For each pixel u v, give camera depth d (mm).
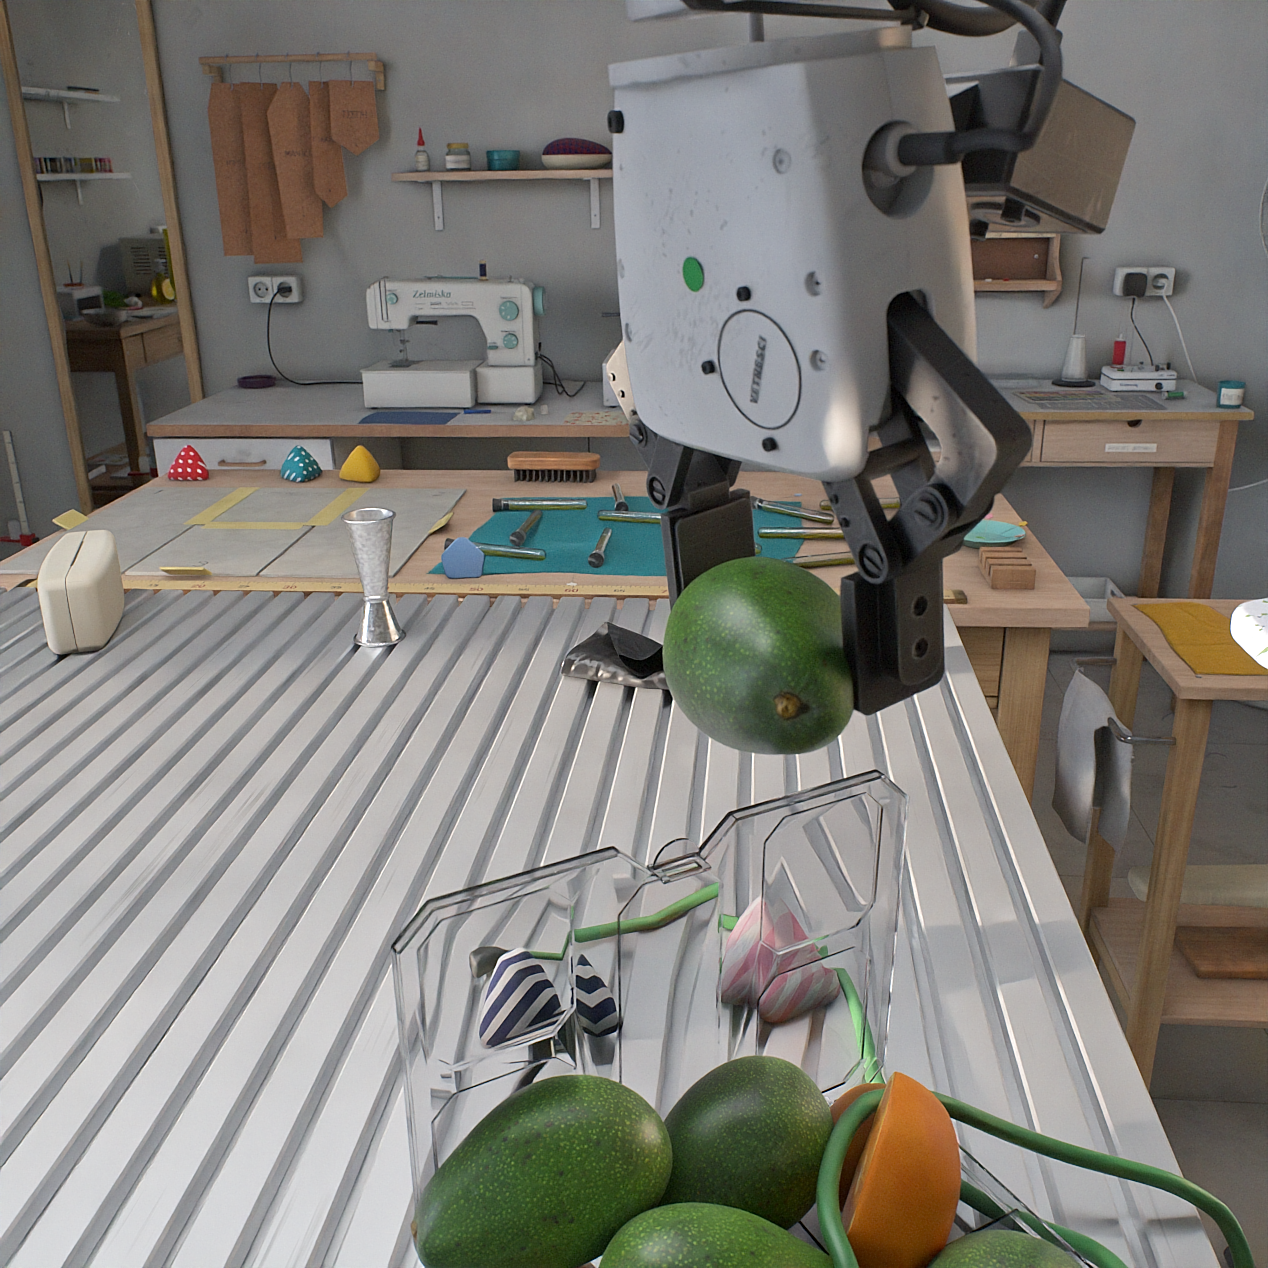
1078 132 333
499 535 1502
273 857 751
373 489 1715
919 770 841
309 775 849
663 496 388
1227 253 3022
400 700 967
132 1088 562
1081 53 2897
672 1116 442
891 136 277
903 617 322
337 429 2758
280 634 1109
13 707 966
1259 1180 1640
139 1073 589
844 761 856
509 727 917
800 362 299
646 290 342
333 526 1541
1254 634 1034
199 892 720
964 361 290
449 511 1614
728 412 330
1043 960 654
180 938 671
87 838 774
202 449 2816
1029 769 1318
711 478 391
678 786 825
